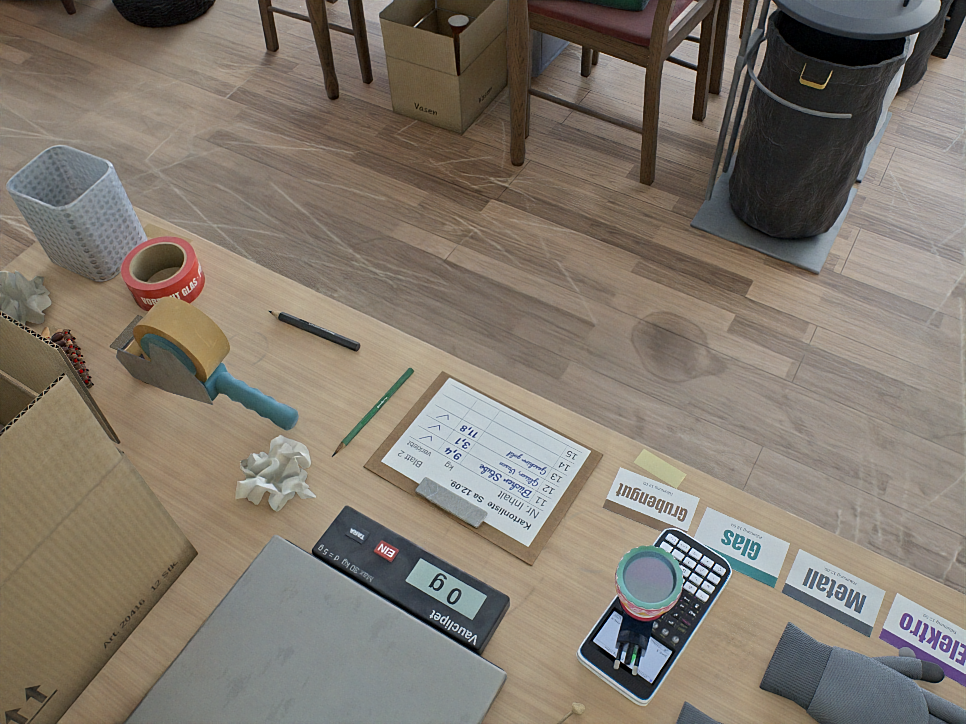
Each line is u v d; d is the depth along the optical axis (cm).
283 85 277.0
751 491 180.2
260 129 262.8
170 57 290.1
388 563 90.3
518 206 237.2
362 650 83.0
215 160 254.1
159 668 86.6
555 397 196.8
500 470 99.7
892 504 177.1
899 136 252.2
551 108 264.7
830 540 93.2
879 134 251.1
